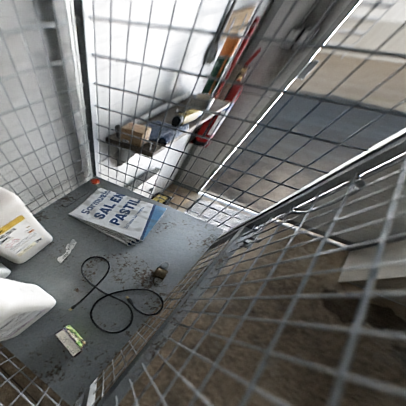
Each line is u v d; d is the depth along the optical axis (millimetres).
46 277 487
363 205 1234
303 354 1132
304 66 863
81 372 378
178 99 739
